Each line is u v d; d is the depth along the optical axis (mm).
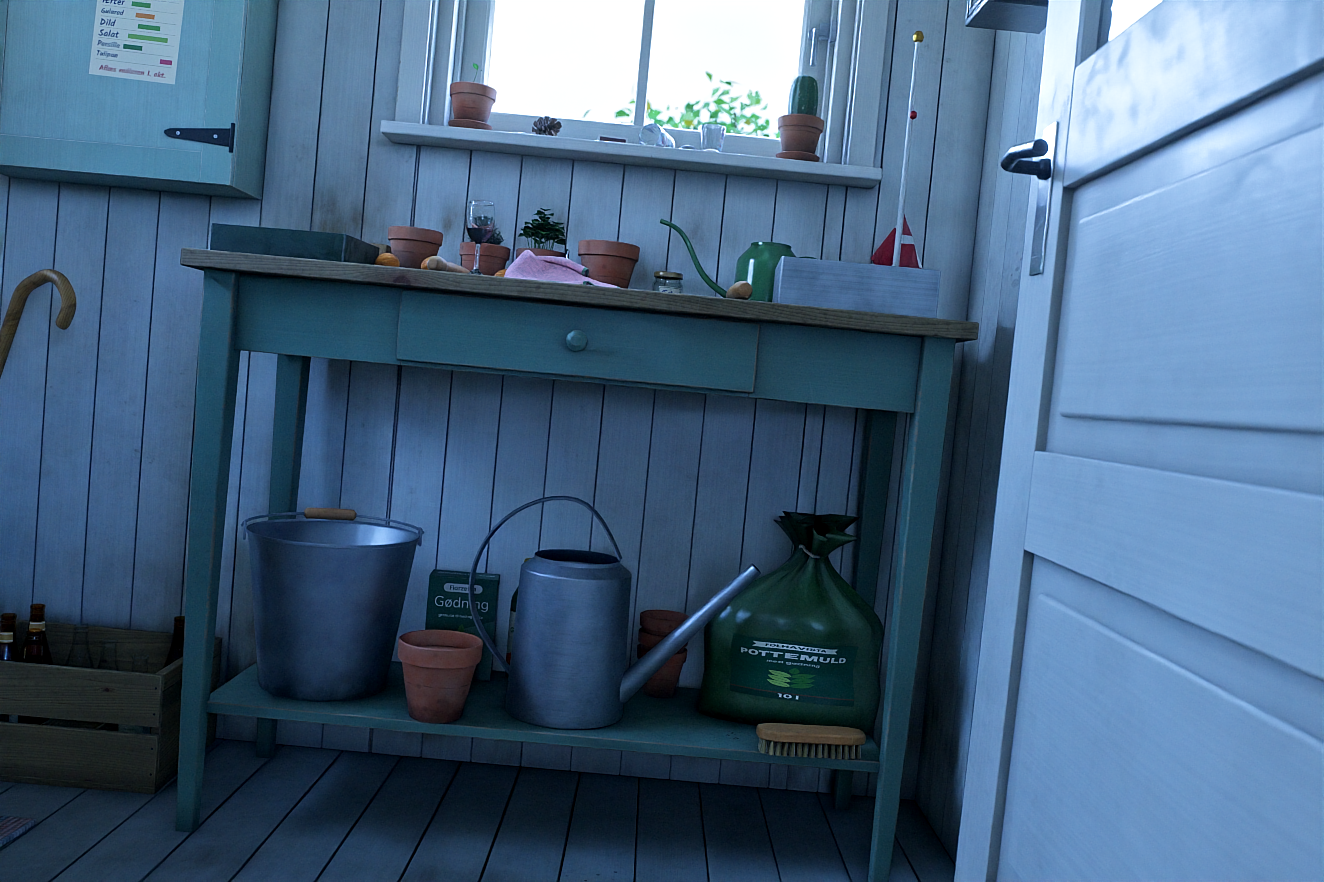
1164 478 882
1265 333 762
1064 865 1019
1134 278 987
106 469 2018
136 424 2014
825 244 2014
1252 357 776
